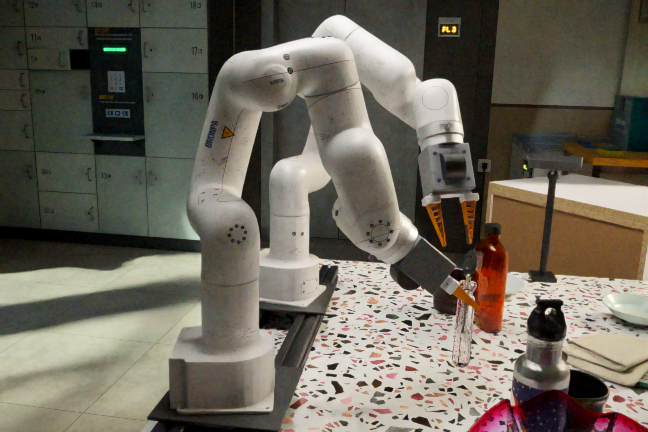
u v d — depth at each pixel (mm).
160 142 3998
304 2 4238
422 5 3977
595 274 1846
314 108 834
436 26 4001
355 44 1075
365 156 802
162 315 3092
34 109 4109
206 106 3893
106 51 3932
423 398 973
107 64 3954
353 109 829
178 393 834
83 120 4061
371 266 1634
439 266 924
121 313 3105
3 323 2950
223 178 910
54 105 4076
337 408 938
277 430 795
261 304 1224
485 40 3966
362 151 801
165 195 4073
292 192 1196
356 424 896
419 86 1048
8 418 2155
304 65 795
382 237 837
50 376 2456
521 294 1449
